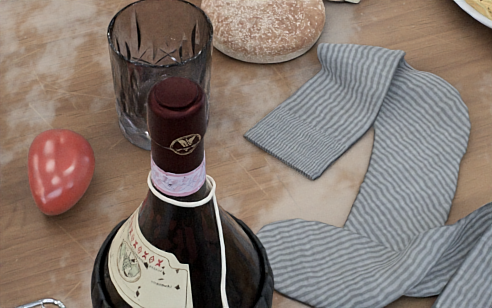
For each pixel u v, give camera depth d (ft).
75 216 2.586
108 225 2.571
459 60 3.014
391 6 3.168
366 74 2.837
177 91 1.689
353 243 2.513
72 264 2.487
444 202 2.629
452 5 3.183
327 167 2.709
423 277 2.392
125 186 2.657
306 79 2.938
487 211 2.505
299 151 2.733
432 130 2.799
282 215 2.609
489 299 2.420
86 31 3.049
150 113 1.695
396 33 3.084
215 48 3.014
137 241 1.922
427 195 2.645
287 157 2.718
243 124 2.814
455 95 2.832
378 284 2.395
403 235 2.555
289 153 2.728
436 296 2.455
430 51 3.036
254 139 2.757
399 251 2.504
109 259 2.017
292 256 2.502
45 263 2.486
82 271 2.474
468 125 2.784
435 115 2.821
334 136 2.772
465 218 2.488
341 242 2.518
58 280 2.454
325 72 2.933
